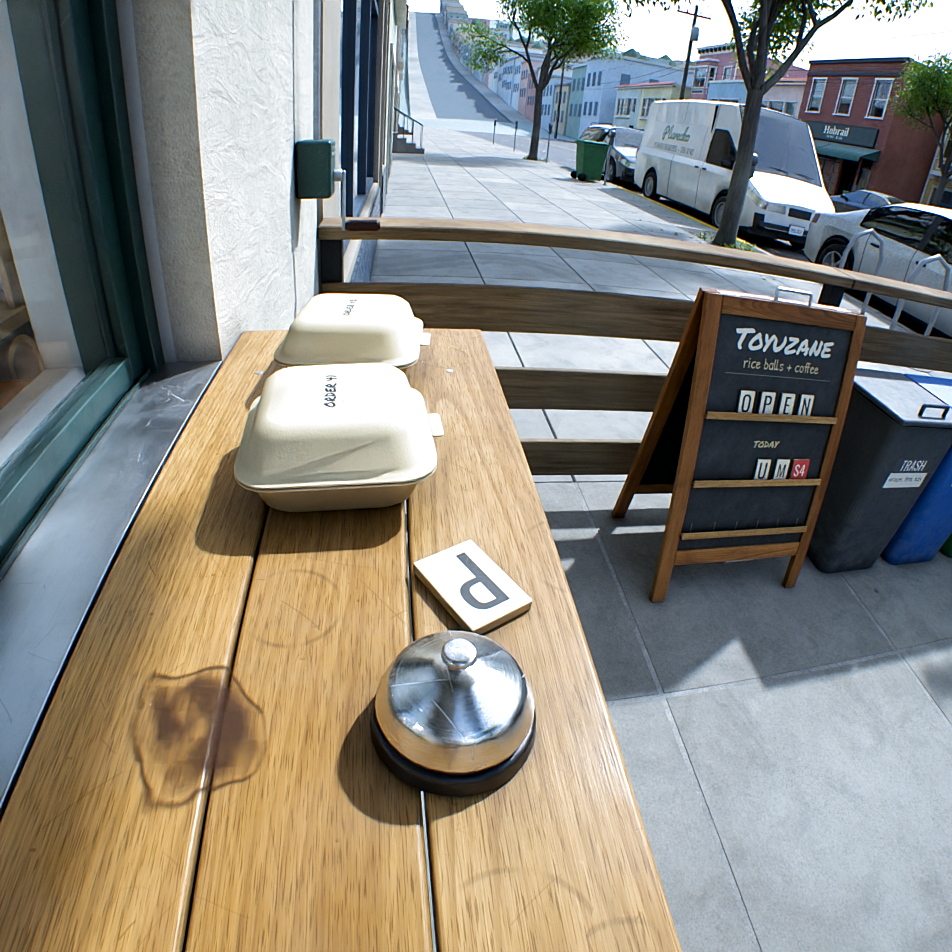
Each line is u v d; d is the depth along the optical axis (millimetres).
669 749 1266
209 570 369
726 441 1497
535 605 371
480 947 199
